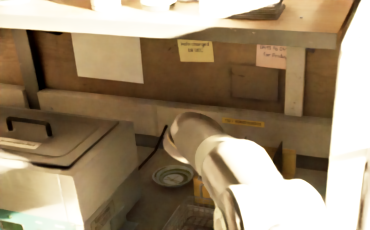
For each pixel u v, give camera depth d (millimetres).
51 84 1608
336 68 1287
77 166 981
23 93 1620
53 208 1009
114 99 1523
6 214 1065
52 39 1524
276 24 1022
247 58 1352
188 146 795
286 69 1318
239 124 1413
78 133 1087
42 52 1559
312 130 1350
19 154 1017
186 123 902
